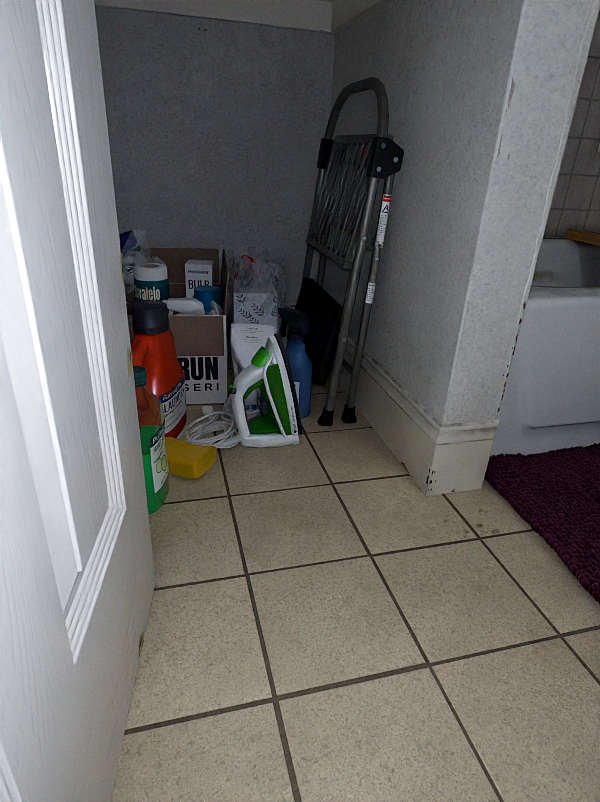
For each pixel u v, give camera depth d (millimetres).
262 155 1437
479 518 961
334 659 679
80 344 422
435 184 928
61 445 378
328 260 1541
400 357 1117
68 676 390
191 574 801
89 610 451
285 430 1138
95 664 460
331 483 1041
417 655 691
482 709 627
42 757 340
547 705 636
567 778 561
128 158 1357
